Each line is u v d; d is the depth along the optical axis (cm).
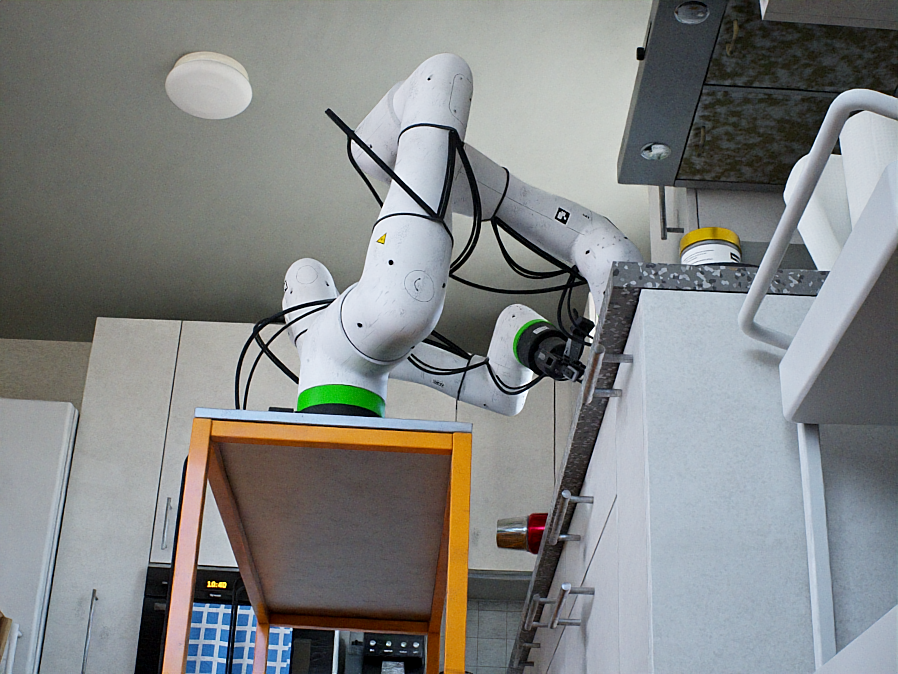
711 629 118.0
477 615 447.3
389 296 180.9
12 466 397.5
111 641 381.7
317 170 385.1
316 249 426.1
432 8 319.5
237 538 214.8
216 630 374.1
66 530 397.6
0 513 390.1
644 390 129.5
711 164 231.9
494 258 427.4
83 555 394.0
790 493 124.3
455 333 476.3
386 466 189.4
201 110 346.7
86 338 490.9
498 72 341.2
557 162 377.2
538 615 251.3
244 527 217.3
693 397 128.9
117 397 419.2
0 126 368.6
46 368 488.2
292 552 228.7
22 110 361.5
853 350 108.3
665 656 116.7
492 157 376.2
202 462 172.9
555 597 219.8
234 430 175.4
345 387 191.0
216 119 363.6
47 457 399.2
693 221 235.6
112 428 414.0
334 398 190.1
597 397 159.3
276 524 215.1
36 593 378.8
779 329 132.7
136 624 384.4
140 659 377.3
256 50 336.0
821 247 148.2
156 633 381.2
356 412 189.8
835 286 106.7
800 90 211.7
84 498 402.7
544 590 235.5
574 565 190.6
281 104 356.7
